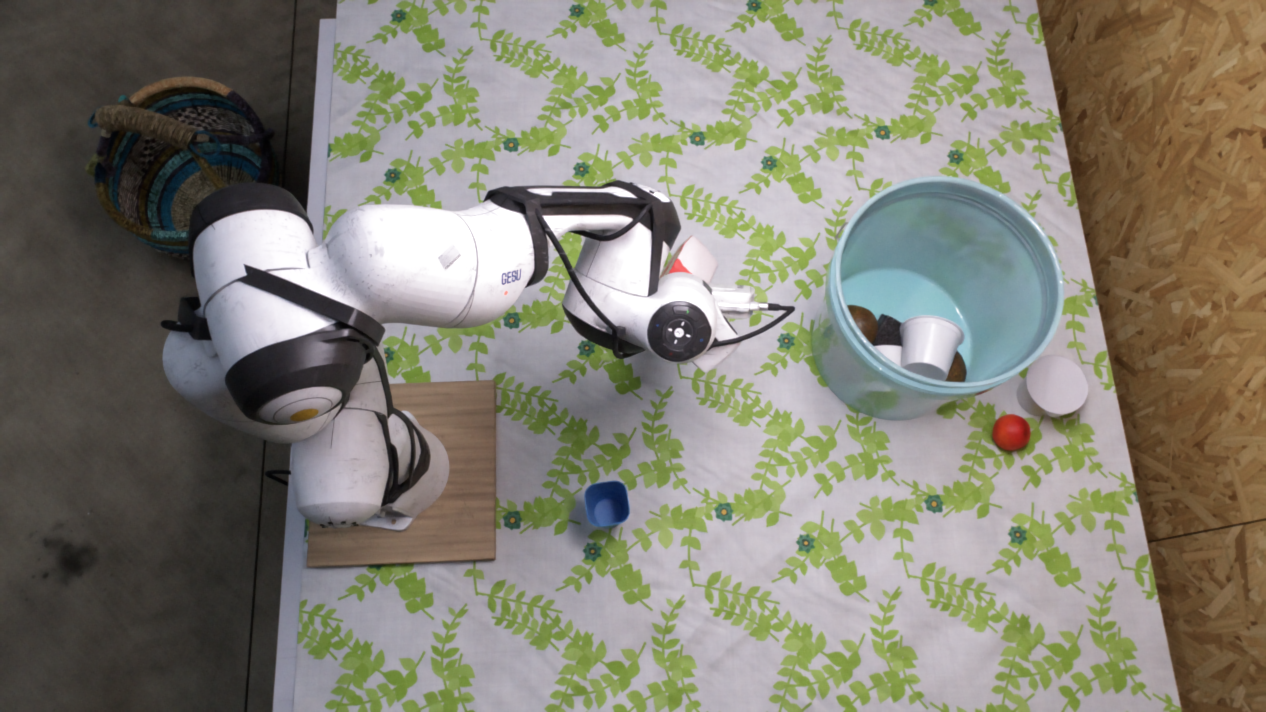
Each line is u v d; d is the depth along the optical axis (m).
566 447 1.454
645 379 1.488
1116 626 1.377
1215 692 1.464
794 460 1.449
